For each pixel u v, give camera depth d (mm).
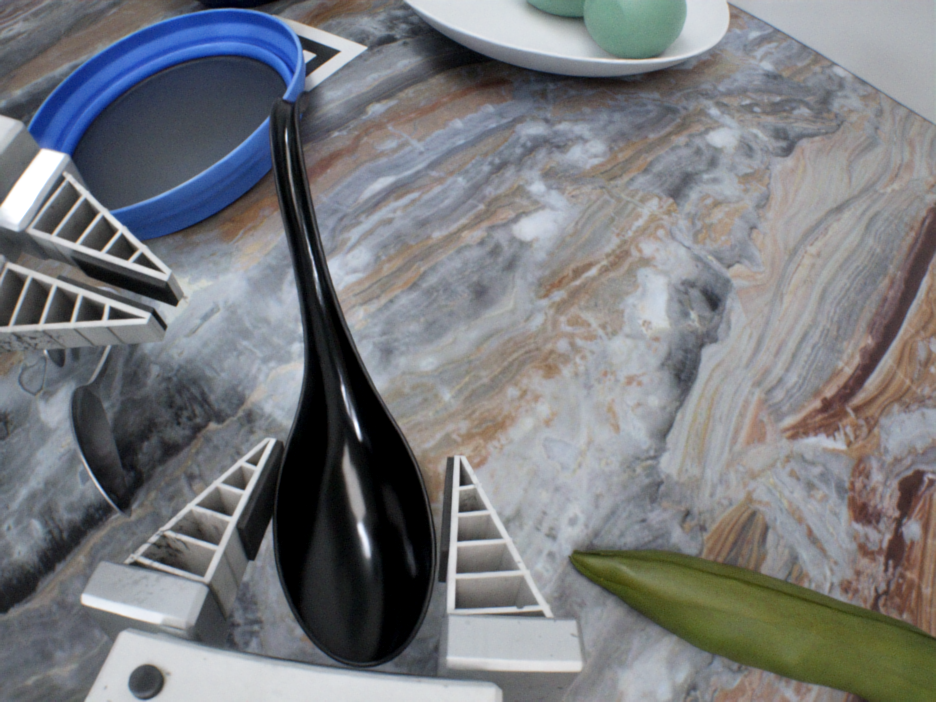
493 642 87
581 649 87
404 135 261
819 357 217
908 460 198
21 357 206
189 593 88
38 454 189
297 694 69
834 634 138
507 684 87
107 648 160
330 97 273
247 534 110
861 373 215
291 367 209
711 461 198
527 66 251
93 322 109
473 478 129
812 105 294
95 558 174
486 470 195
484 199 245
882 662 132
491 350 214
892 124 296
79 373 204
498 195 246
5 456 187
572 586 178
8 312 109
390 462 142
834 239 246
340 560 135
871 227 252
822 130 284
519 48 227
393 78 280
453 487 126
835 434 203
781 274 235
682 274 232
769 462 198
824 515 188
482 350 214
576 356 214
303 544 131
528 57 234
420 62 287
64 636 160
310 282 136
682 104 281
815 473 196
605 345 216
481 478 193
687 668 166
